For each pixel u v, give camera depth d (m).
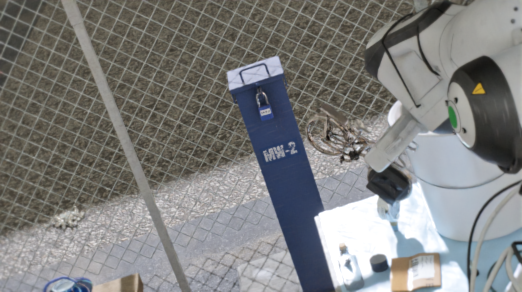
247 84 2.766
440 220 1.876
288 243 2.994
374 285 1.824
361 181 3.871
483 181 1.774
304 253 3.013
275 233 3.701
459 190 1.793
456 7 1.130
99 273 3.851
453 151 1.748
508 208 1.812
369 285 1.829
